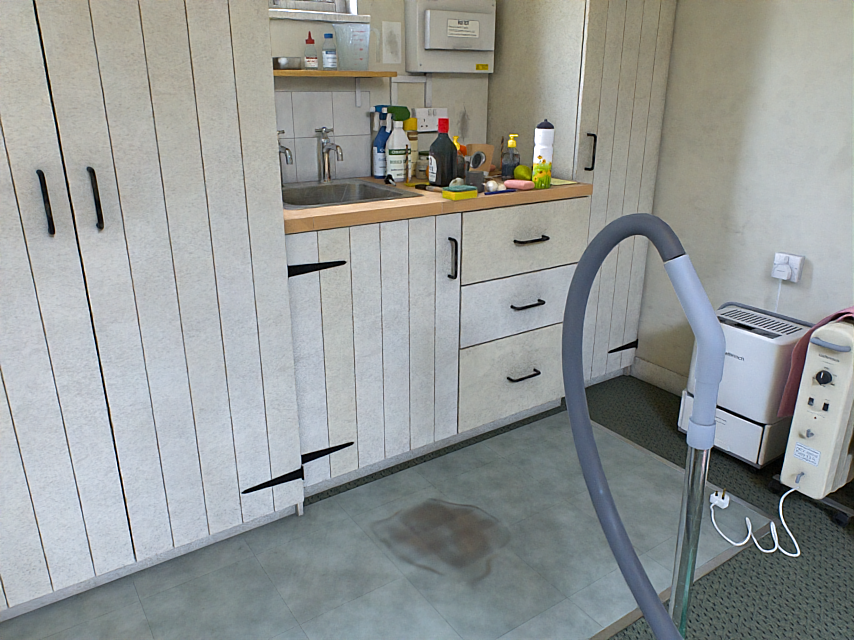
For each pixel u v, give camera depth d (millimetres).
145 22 1373
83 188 1395
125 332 1528
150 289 1532
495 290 2204
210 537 1855
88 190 1402
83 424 1533
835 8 2017
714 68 2371
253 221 1626
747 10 2236
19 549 1531
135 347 1551
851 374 1749
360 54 2332
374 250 1893
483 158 2095
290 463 1891
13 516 1503
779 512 2010
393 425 2121
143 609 1631
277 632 1563
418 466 2241
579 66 2271
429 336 2101
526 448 2353
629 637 1556
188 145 1490
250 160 1579
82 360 1492
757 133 2287
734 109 2339
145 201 1472
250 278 1664
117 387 1553
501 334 2279
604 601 1660
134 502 1658
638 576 1005
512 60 2534
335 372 1936
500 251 2167
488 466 2242
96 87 1356
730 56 2314
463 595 1678
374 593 1684
